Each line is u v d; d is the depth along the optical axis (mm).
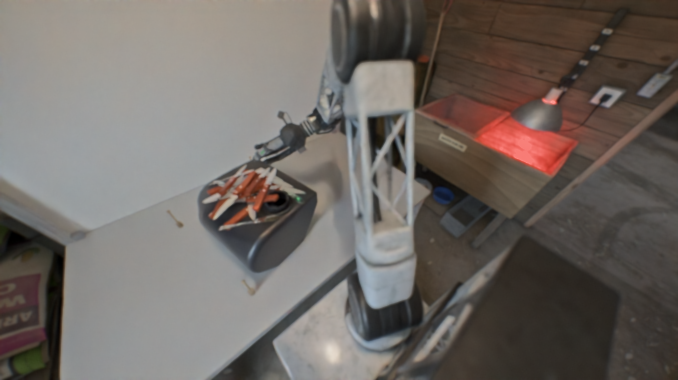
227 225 651
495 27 1501
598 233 1896
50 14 557
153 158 889
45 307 1072
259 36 897
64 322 657
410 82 294
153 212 964
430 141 1601
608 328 230
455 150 1477
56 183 739
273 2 863
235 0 783
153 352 616
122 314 679
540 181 1169
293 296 738
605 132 1314
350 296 462
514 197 1309
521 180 1239
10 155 640
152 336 642
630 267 1672
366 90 281
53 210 773
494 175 1345
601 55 1211
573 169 1501
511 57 1502
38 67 589
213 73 862
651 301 1495
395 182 1176
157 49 720
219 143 1036
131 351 615
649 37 1068
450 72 1854
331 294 569
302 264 821
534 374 200
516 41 1447
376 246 352
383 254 354
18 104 600
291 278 782
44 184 721
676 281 1608
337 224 960
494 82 1641
